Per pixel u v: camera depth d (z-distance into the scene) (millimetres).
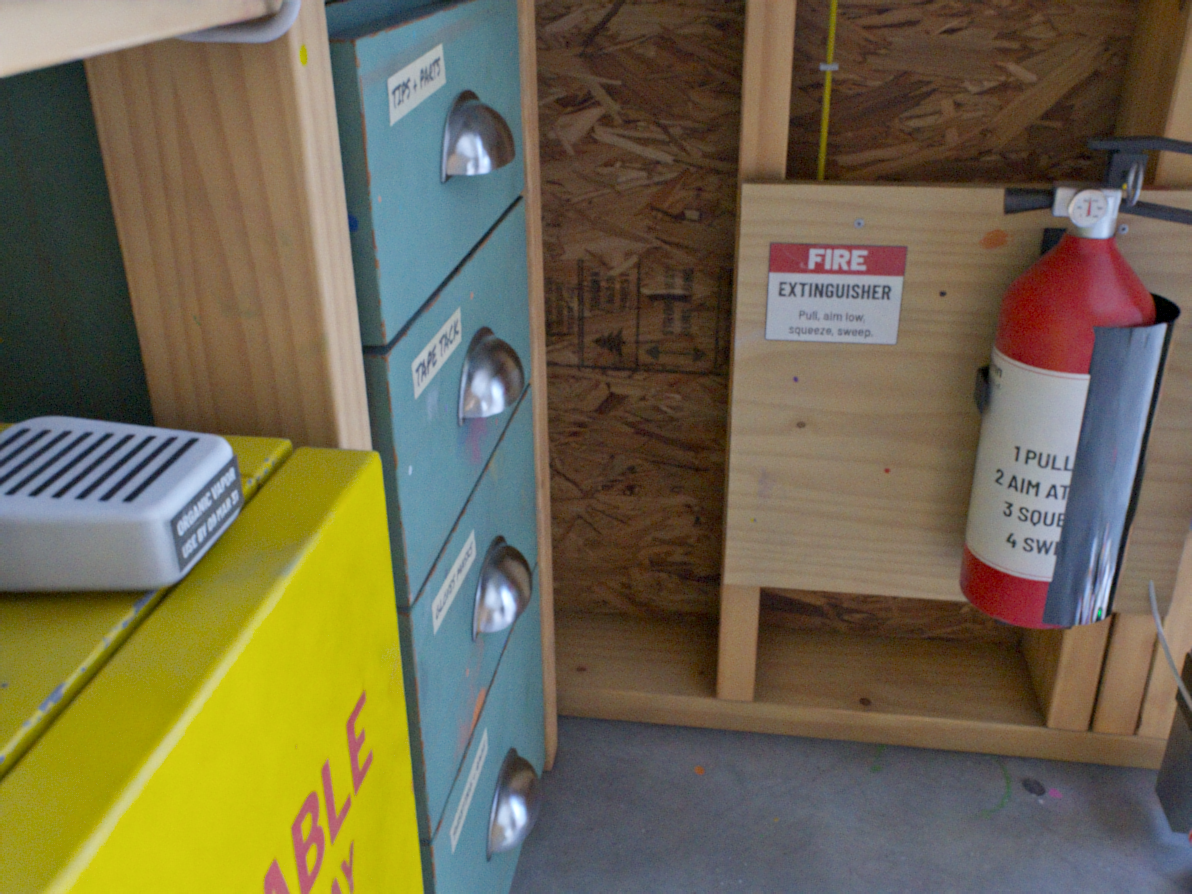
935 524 1042
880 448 1018
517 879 1024
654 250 1137
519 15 844
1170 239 908
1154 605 1034
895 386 992
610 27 1054
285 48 446
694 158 1093
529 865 1038
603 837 1068
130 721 329
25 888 275
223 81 456
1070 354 842
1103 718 1126
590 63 1070
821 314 973
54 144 522
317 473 468
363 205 515
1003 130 1042
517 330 832
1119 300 833
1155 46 932
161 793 319
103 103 467
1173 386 957
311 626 421
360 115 498
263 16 442
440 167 615
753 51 912
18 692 339
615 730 1203
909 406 998
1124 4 986
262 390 512
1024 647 1246
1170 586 1034
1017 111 1034
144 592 386
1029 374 864
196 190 477
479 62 686
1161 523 1010
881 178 1076
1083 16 995
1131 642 1086
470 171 624
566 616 1326
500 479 803
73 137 520
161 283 497
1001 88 1028
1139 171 785
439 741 679
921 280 949
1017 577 928
